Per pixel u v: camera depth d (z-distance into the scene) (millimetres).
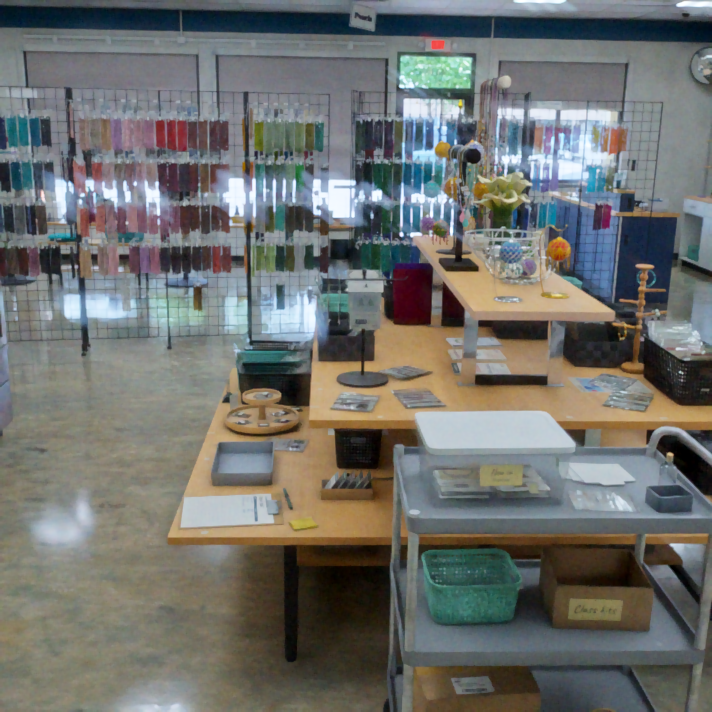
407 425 2464
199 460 3109
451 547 3225
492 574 2368
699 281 9988
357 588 3220
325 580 3272
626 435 3440
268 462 3091
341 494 2794
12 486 4065
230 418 3479
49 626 2943
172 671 2713
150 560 3399
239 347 6672
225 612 3046
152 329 7206
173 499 3955
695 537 2592
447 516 1946
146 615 3019
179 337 6952
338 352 3051
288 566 2678
